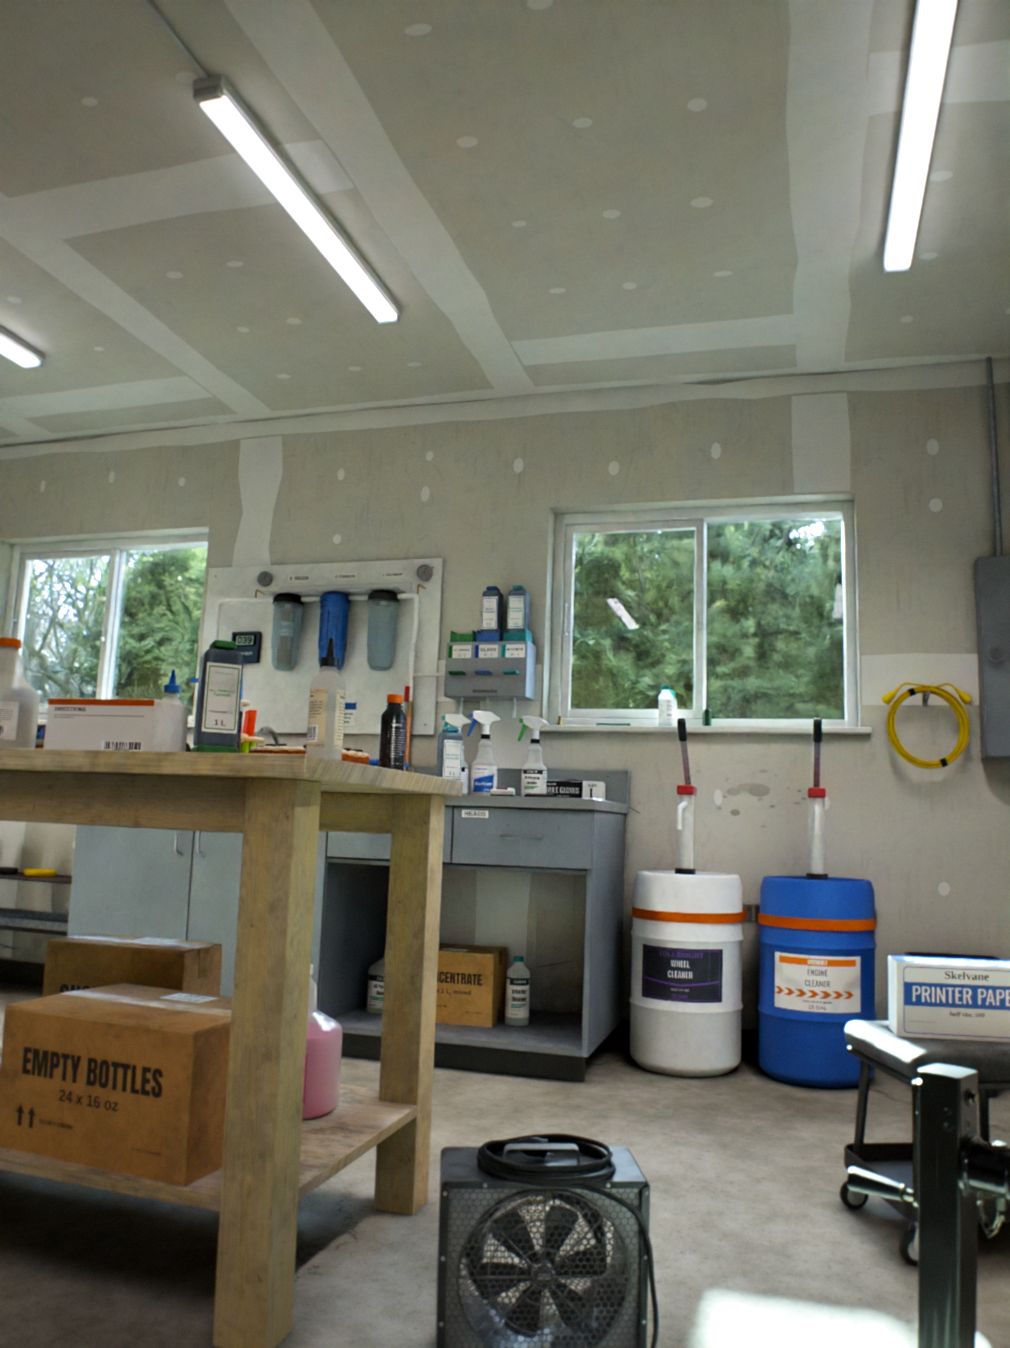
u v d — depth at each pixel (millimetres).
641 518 4111
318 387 4218
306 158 2725
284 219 3017
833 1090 3137
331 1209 2031
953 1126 1316
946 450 3729
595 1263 1401
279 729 4283
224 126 2516
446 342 3783
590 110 2501
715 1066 3266
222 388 4253
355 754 1955
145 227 3072
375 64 2365
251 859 1568
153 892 3612
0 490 4943
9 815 1720
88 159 2741
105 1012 1673
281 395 4310
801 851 3647
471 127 2582
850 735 3665
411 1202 2022
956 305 3350
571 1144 1497
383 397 4300
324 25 2244
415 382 4141
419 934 2108
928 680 3619
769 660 10477
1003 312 3377
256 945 1543
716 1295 1698
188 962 2049
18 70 2393
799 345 3691
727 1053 3298
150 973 2043
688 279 3278
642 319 3554
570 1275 1396
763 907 3379
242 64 2372
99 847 3704
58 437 4863
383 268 3280
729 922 3359
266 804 1576
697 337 3667
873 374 3848
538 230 3036
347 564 4318
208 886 3555
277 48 2318
